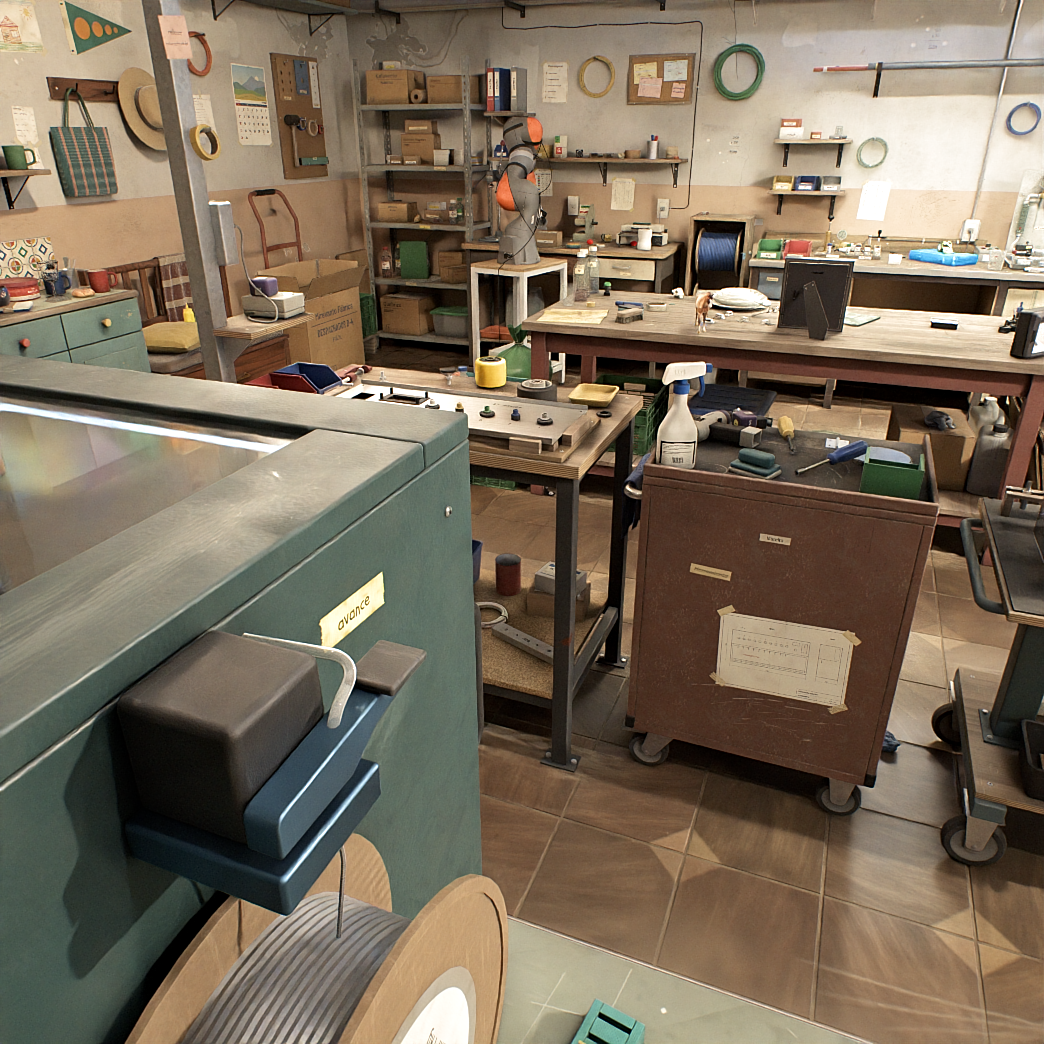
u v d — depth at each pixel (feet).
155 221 14.072
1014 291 13.573
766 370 9.940
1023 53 13.967
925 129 14.908
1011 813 6.286
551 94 17.044
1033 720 5.852
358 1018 0.804
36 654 0.752
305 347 15.700
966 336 9.880
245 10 15.226
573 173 17.531
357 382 7.397
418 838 1.488
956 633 8.535
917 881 5.718
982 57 14.193
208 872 0.768
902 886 5.681
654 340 10.145
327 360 16.284
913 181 15.298
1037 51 13.889
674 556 5.751
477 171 18.287
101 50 12.601
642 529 5.760
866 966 5.138
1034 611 4.820
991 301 13.952
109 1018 0.823
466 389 7.192
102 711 0.753
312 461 1.191
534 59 16.907
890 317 10.888
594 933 5.350
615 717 7.321
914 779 6.617
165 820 0.797
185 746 0.729
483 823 6.202
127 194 13.456
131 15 12.993
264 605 0.952
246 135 15.750
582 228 17.927
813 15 14.847
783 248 15.843
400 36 17.725
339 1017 0.885
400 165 17.703
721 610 5.781
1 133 11.373
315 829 0.787
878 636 5.425
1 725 0.663
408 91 17.151
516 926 2.338
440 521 1.361
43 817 0.708
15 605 0.830
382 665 0.883
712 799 6.422
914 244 15.616
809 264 9.639
